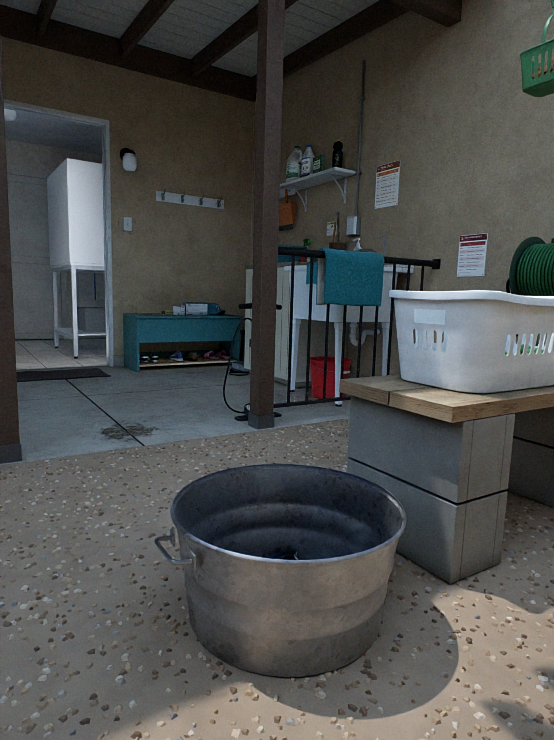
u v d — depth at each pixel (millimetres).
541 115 2501
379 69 3412
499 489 1245
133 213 4367
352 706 826
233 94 4655
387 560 924
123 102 4200
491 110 2729
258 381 2484
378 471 1380
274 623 859
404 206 3289
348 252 2690
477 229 2841
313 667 887
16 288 6366
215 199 4727
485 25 2732
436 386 1330
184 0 3442
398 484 1314
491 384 1258
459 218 2938
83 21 3823
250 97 4748
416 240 3219
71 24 3882
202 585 906
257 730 778
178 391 3426
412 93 3183
